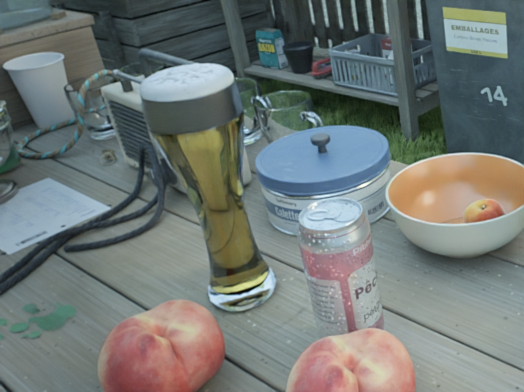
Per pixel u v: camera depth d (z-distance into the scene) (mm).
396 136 2713
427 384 538
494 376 542
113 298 673
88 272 723
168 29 3140
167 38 3170
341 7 3442
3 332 634
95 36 3243
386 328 604
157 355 489
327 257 499
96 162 987
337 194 730
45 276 718
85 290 689
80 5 3200
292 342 595
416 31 3205
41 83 1084
